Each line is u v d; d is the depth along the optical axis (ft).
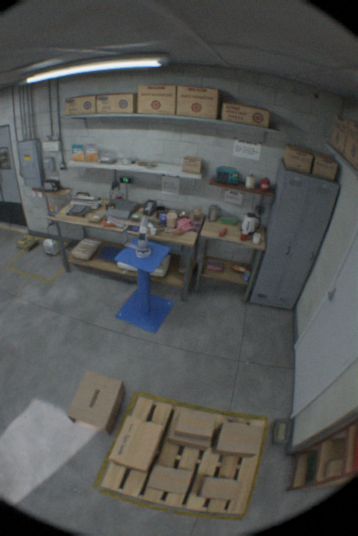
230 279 10.888
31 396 7.359
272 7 0.931
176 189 10.761
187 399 7.768
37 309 10.515
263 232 10.123
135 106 8.234
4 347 8.785
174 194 10.921
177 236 9.714
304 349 8.131
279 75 6.662
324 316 7.175
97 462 5.828
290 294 10.291
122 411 7.353
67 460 5.726
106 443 6.398
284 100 7.358
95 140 10.372
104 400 6.833
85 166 10.271
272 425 6.770
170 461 5.761
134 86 8.565
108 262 11.989
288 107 7.463
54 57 3.511
